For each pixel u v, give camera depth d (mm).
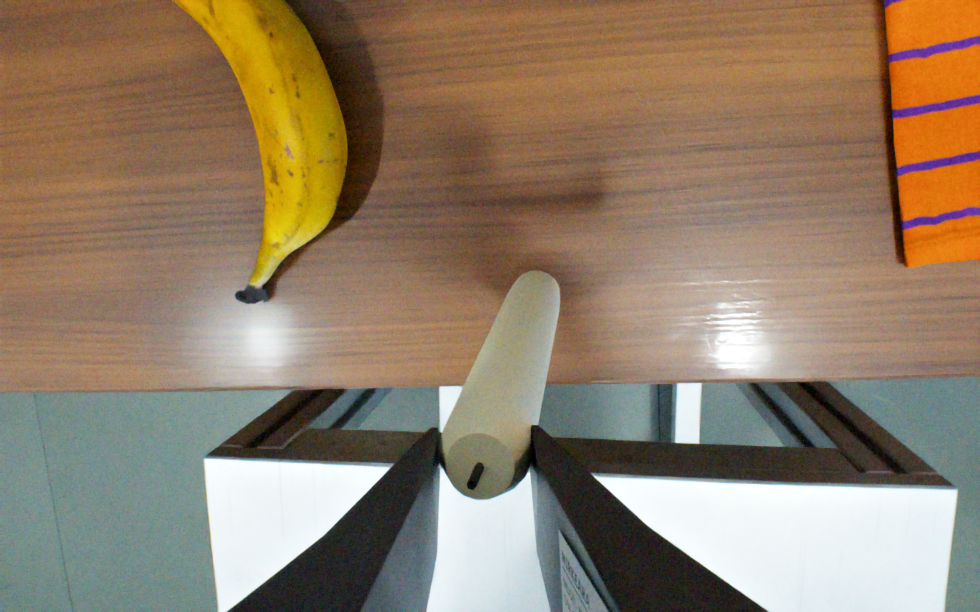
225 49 257
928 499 320
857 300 267
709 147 265
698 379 280
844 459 359
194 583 1291
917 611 329
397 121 280
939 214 253
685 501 336
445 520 355
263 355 304
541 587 354
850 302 267
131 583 1311
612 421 1131
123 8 288
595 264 278
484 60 271
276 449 377
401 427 1183
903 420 1067
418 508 98
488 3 268
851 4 250
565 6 264
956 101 246
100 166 300
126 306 310
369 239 289
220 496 371
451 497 353
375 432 406
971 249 256
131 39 289
